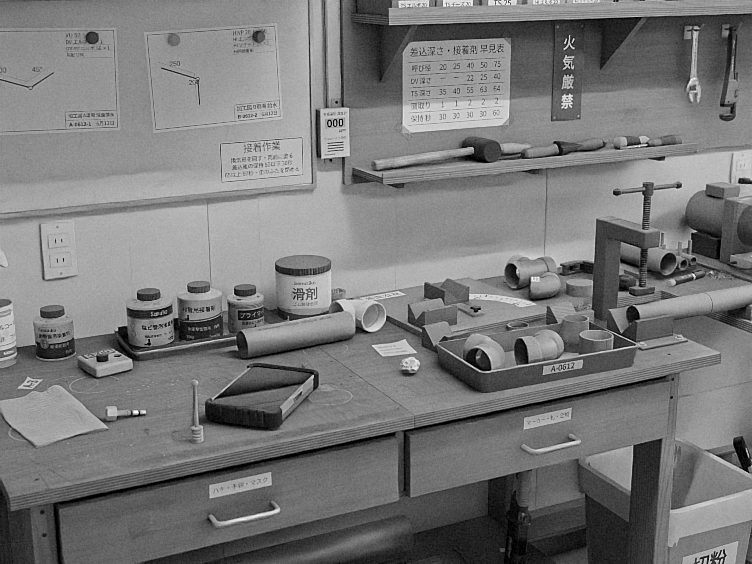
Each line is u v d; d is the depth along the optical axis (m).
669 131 3.043
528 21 2.762
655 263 2.866
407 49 2.631
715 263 2.998
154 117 2.407
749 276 2.873
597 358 2.215
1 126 2.272
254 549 2.789
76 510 1.792
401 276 2.791
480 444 2.126
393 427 2.013
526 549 2.835
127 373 2.244
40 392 2.147
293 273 2.483
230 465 1.884
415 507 2.981
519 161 2.660
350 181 2.647
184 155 2.458
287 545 2.675
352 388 2.157
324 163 2.624
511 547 2.673
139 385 2.180
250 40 2.462
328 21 2.544
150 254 2.487
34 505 1.746
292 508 1.973
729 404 3.423
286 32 2.495
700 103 3.069
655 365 2.269
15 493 1.738
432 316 2.446
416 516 2.990
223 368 2.268
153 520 1.857
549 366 2.169
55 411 2.050
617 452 2.817
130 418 2.022
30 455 1.872
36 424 1.993
